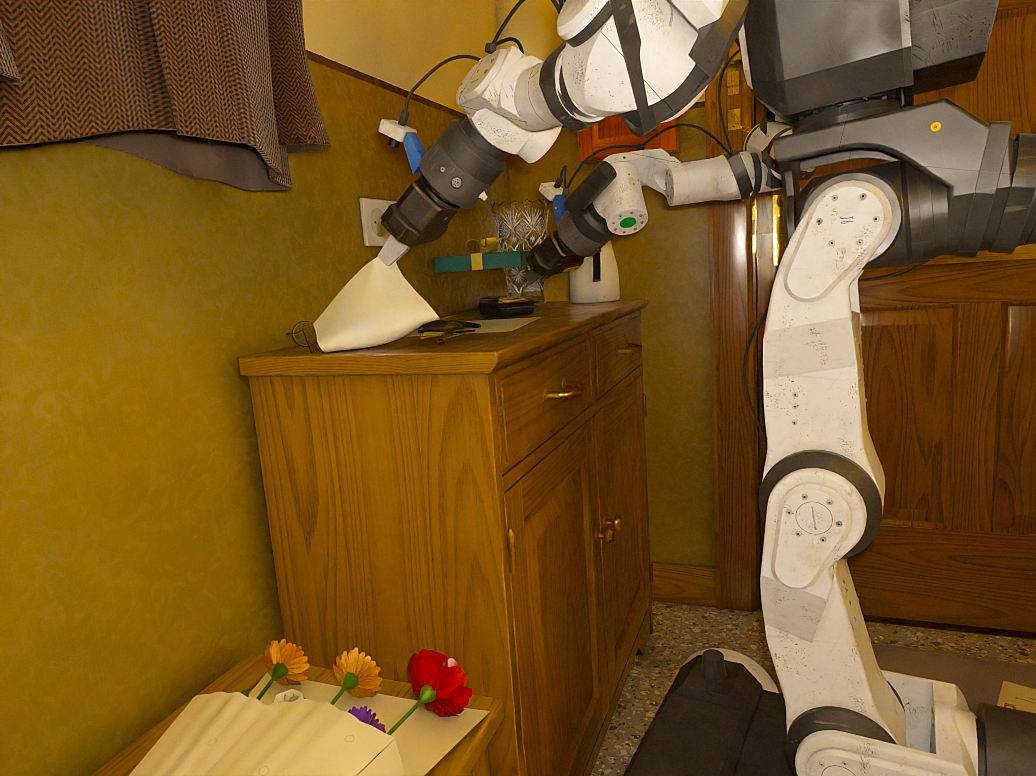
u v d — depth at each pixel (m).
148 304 0.829
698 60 0.588
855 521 0.826
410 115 1.405
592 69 0.598
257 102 0.779
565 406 1.092
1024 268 1.519
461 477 0.858
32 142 0.563
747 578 1.848
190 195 0.888
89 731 0.758
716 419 1.794
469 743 0.739
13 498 0.684
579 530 1.182
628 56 0.582
